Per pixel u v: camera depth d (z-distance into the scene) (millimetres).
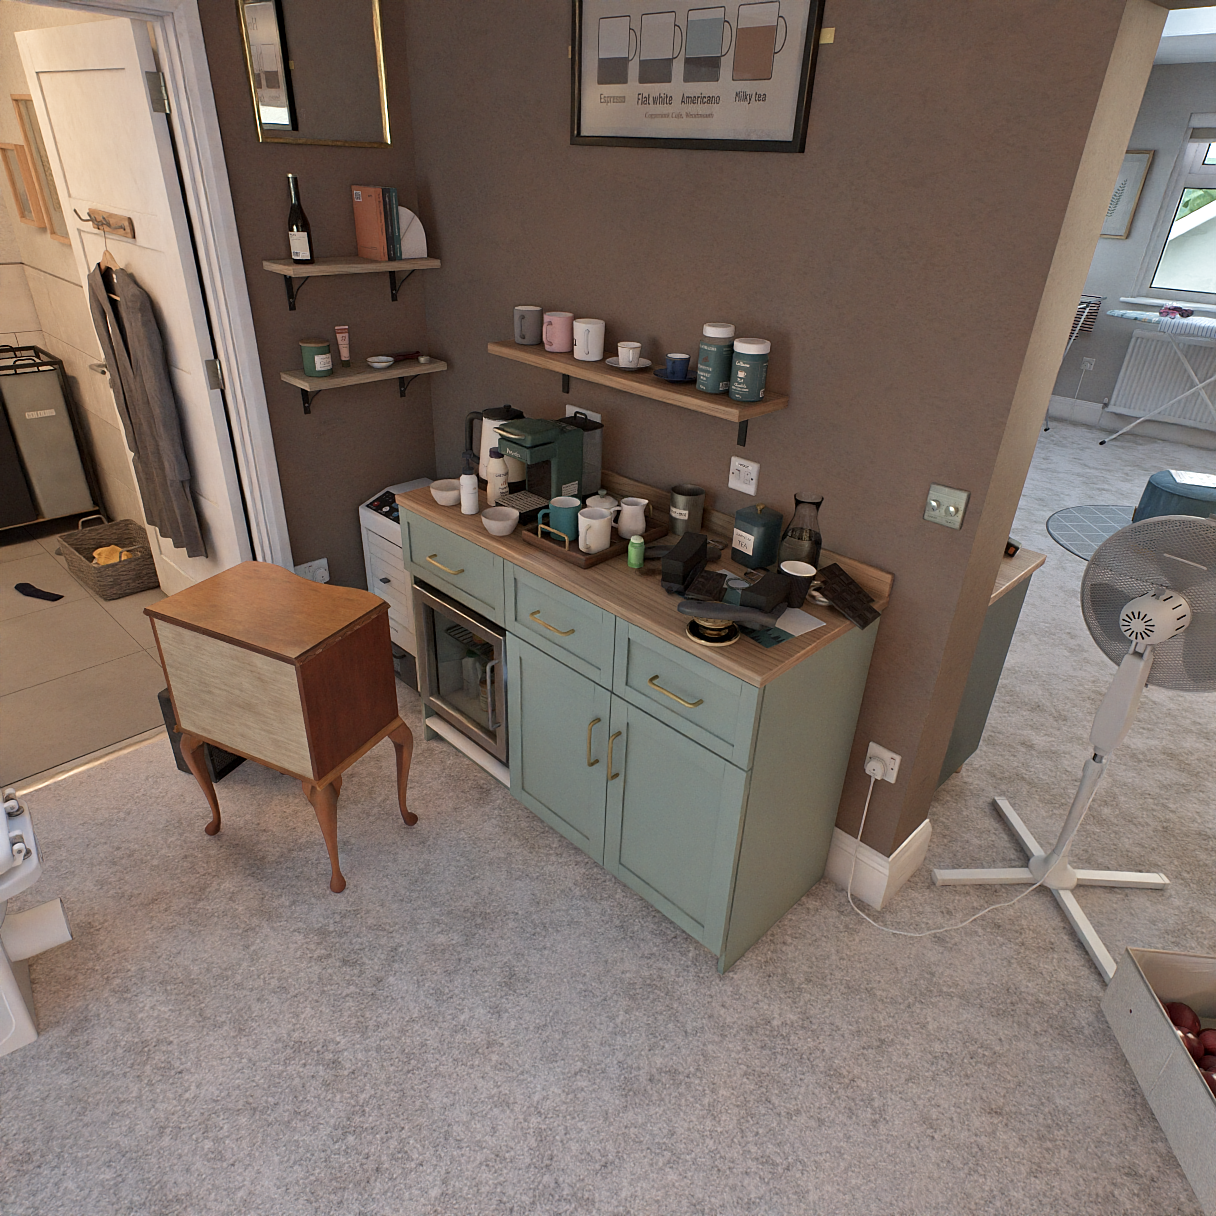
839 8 1634
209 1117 1745
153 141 2288
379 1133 1726
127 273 2672
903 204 1662
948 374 1704
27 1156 1674
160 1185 1634
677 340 2162
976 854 2482
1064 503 5125
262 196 2393
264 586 2183
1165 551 1972
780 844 2043
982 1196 1669
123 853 2365
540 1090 1813
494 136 2392
